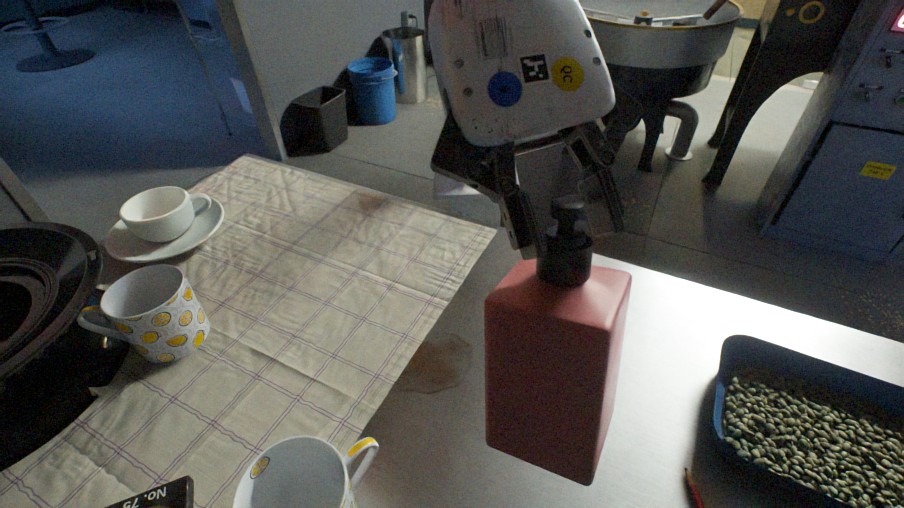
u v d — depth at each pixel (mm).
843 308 1702
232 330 541
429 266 621
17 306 529
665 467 412
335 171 2522
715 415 444
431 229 684
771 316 545
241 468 417
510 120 257
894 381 475
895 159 1624
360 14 2878
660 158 2571
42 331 415
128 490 404
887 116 1574
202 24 4786
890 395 439
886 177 1669
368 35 3007
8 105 3311
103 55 4164
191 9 4628
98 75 3762
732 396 455
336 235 677
